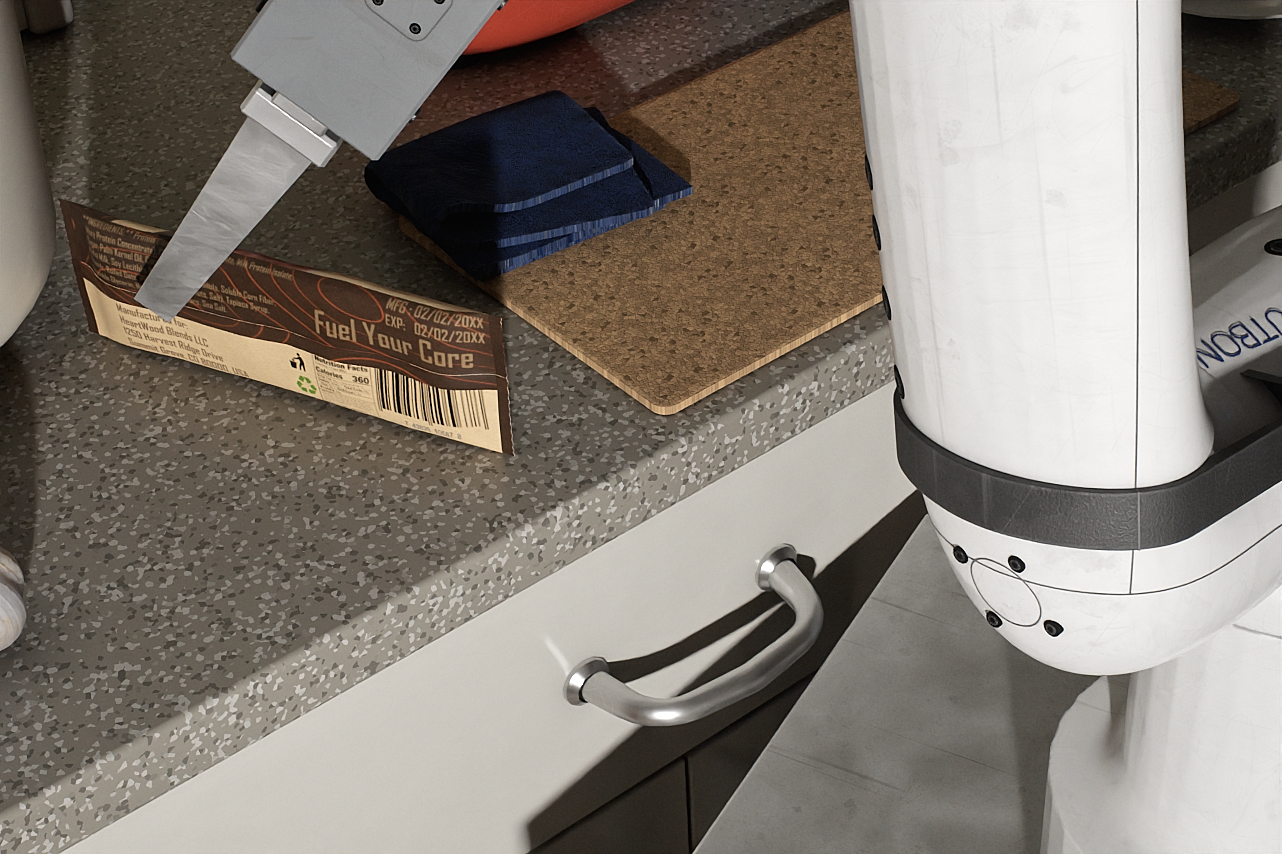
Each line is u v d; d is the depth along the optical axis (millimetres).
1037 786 832
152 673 758
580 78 1042
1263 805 679
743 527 911
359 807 842
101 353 896
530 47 1065
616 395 861
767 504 914
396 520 812
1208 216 1024
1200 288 582
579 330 887
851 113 1000
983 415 524
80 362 892
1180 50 474
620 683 882
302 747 807
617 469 828
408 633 791
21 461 847
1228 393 553
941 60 481
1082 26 461
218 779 787
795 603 916
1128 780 720
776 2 1088
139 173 996
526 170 949
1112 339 497
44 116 1037
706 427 845
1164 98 472
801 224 936
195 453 846
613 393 862
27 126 854
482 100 1031
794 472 916
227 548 804
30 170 856
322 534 808
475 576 799
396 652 792
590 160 953
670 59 1051
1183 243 493
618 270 916
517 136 963
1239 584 551
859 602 990
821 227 933
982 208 493
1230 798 682
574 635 875
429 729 846
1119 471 515
